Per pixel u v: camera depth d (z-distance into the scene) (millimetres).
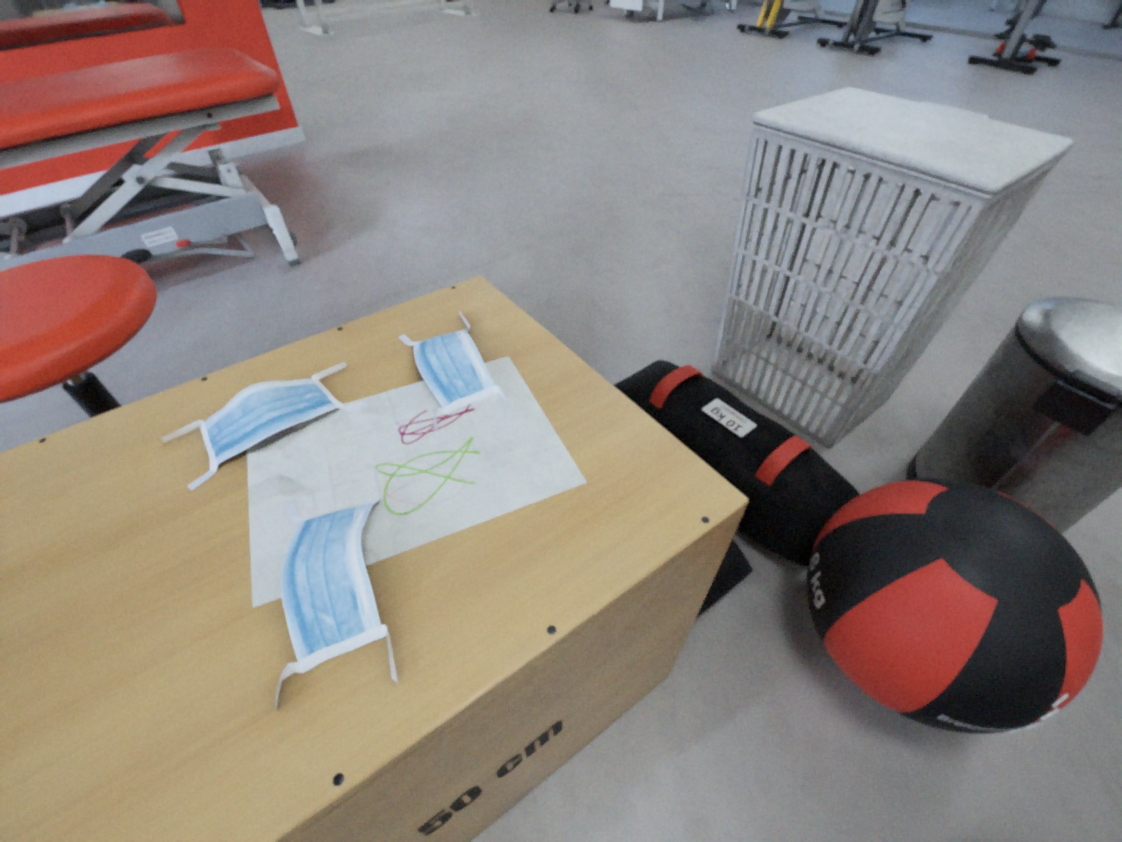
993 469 873
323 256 1832
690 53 4273
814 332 1034
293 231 1982
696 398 1071
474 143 2678
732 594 916
